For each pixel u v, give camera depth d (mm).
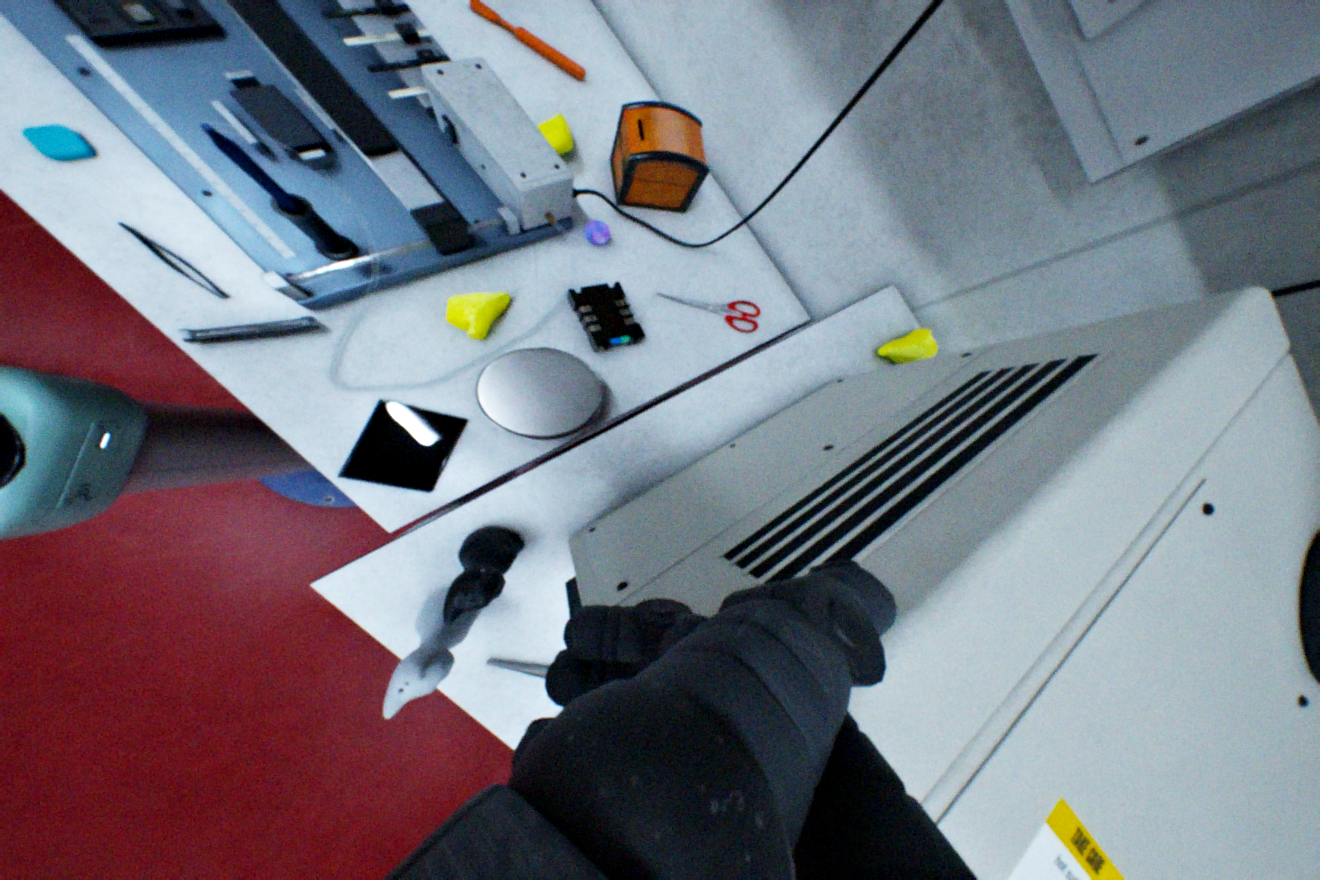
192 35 347
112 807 844
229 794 910
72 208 338
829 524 149
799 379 417
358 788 994
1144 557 126
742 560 154
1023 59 281
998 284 392
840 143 409
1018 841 99
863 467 180
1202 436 142
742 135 486
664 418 362
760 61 411
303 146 363
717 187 562
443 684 293
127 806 852
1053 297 366
